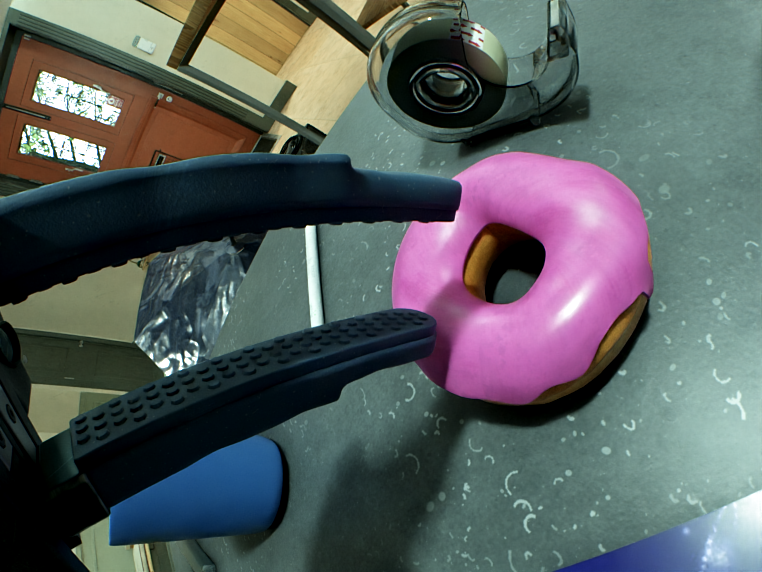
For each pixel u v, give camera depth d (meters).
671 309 0.098
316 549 0.225
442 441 0.163
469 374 0.112
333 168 0.051
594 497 0.121
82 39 0.903
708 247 0.085
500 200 0.099
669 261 0.095
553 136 0.115
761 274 0.075
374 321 0.098
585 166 0.082
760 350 0.080
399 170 0.178
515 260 0.135
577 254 0.086
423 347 0.102
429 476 0.168
